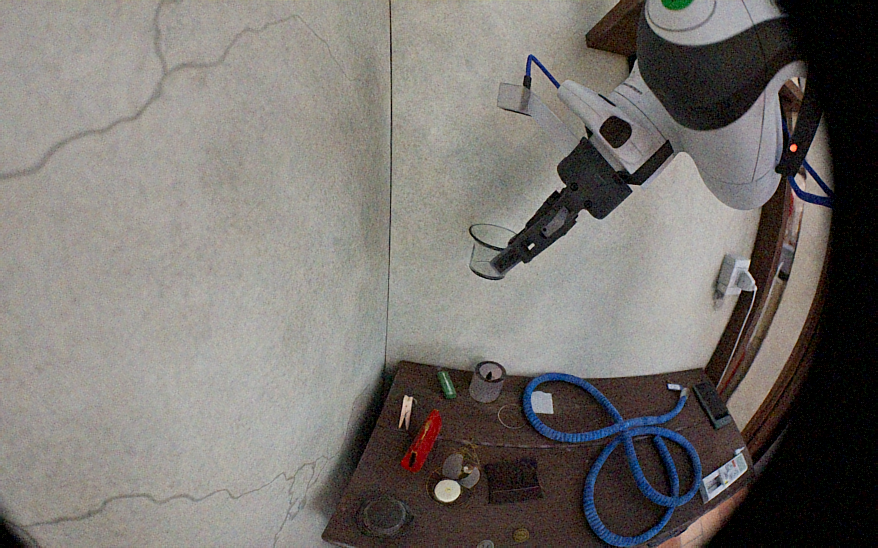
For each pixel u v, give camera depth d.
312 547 0.272
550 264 0.430
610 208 0.198
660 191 0.318
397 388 0.498
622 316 0.389
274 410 0.203
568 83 0.181
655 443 0.202
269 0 0.153
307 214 0.242
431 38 0.409
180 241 0.123
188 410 0.120
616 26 0.214
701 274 0.293
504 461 0.302
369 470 0.322
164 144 0.108
